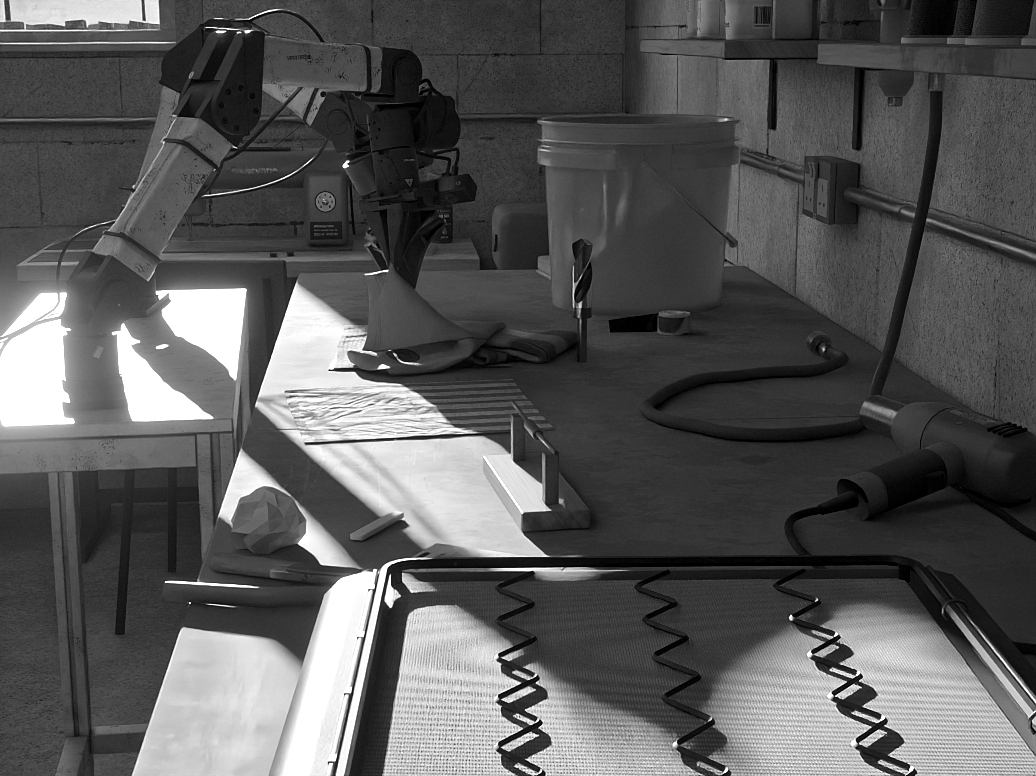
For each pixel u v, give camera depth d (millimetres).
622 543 1381
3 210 4509
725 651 926
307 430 1772
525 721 833
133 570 4133
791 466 1622
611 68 4558
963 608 954
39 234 4530
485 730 823
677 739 811
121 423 1802
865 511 1463
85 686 2802
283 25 4466
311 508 1487
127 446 1810
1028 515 1455
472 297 2670
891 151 2191
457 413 1848
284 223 4575
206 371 2069
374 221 2134
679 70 3722
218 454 1831
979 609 1006
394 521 1437
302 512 1475
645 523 1437
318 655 939
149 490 4369
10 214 4513
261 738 1002
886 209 2137
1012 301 1778
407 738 814
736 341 2279
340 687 883
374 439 1739
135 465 1816
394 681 885
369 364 2076
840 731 819
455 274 2925
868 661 910
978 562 1327
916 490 1456
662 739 811
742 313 2505
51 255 4131
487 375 2061
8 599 3925
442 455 1671
